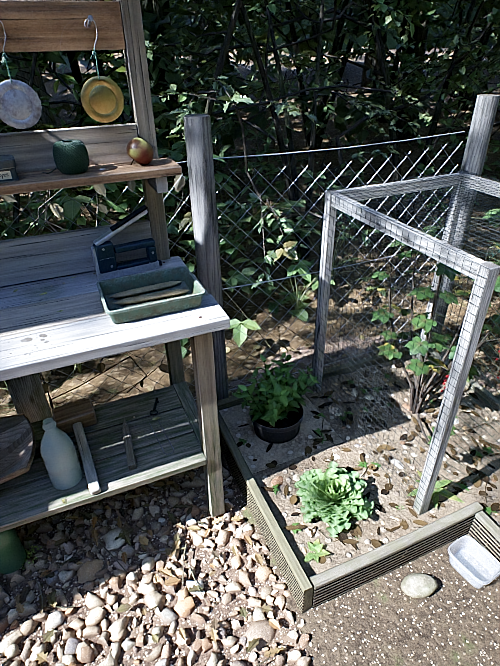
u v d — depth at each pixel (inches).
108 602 48.54
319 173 81.22
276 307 98.53
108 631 46.34
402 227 44.87
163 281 46.99
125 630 46.33
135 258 51.27
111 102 41.64
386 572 50.23
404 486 56.30
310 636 45.58
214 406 47.53
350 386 72.67
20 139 41.53
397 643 44.64
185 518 57.42
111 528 56.58
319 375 68.44
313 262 111.26
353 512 50.90
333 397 70.80
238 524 56.47
